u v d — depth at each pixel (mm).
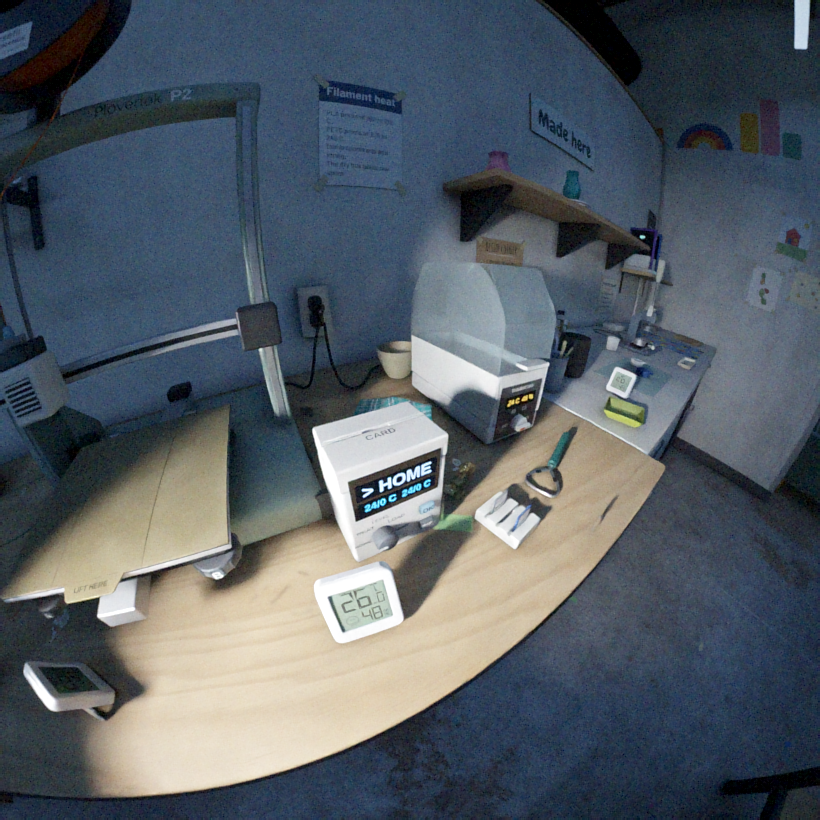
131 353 210
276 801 305
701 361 945
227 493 198
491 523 280
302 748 106
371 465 202
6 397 106
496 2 334
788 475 1019
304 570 240
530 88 567
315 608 207
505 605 210
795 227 572
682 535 1082
